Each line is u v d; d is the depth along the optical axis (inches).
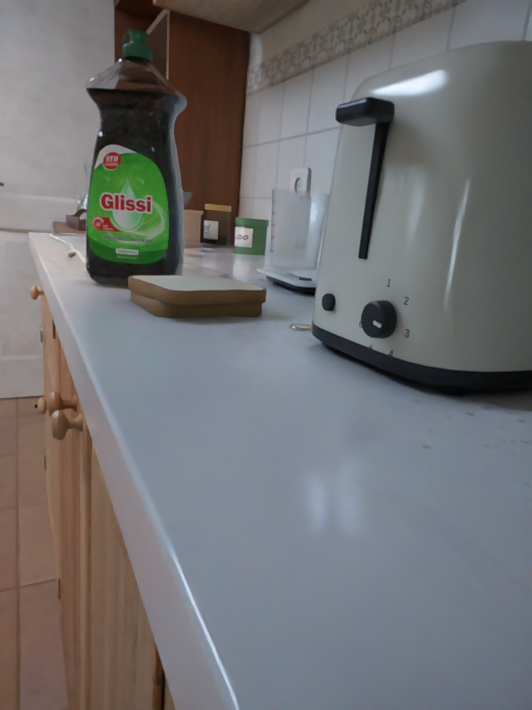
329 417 9.88
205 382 11.30
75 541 28.00
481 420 10.45
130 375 11.34
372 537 6.18
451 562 5.85
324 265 14.81
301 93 50.18
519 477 8.10
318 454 8.26
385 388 11.99
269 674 4.22
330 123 45.83
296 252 52.26
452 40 33.06
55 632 48.11
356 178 13.32
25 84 89.20
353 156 13.44
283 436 8.83
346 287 13.77
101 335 14.59
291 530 6.17
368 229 12.78
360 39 41.48
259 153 59.20
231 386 11.19
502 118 10.36
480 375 11.65
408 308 11.85
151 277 20.02
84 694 25.66
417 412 10.58
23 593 52.48
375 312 12.10
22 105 89.81
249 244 51.71
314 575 5.43
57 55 90.06
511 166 10.57
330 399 10.91
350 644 4.59
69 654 35.60
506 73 10.28
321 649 4.51
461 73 10.66
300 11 50.41
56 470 42.71
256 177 60.19
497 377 11.82
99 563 19.21
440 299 11.32
